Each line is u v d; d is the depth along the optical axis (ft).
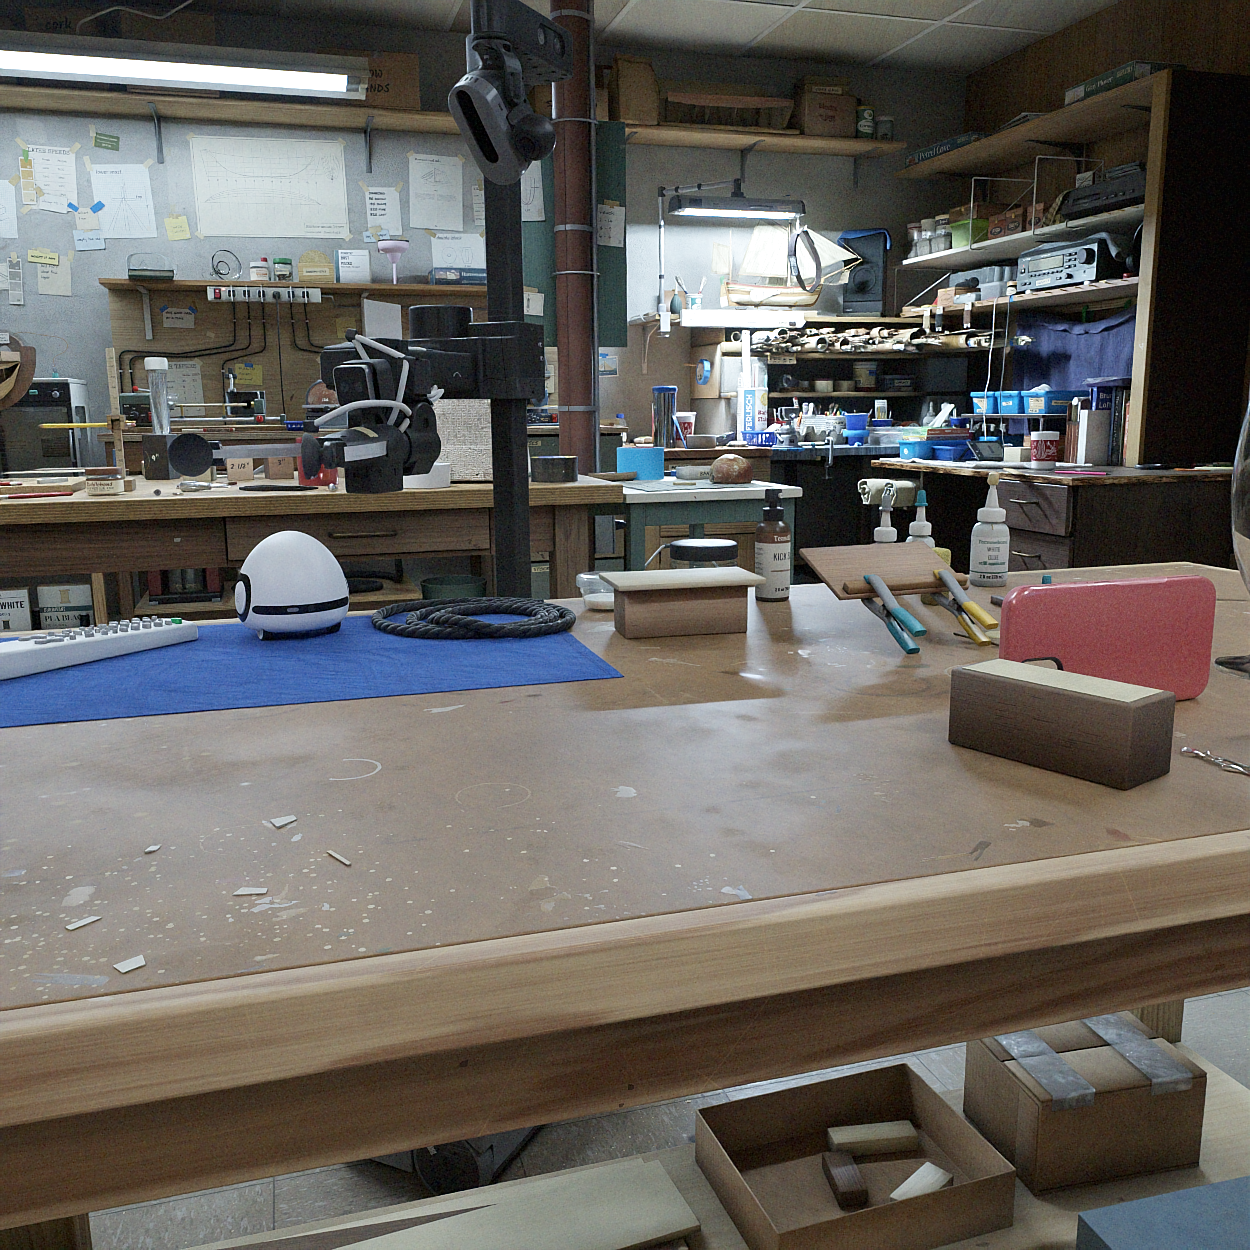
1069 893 1.570
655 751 2.133
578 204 9.314
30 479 7.650
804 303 15.491
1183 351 11.927
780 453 13.991
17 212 13.457
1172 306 11.788
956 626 3.293
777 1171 3.767
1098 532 10.866
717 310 14.818
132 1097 1.238
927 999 1.788
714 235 15.982
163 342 14.083
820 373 16.825
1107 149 13.938
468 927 1.419
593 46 9.242
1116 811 1.797
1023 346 15.138
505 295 4.755
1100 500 10.807
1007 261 15.800
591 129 9.356
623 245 9.785
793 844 1.676
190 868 1.610
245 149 14.045
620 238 9.759
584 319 9.507
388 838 1.715
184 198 13.948
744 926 1.427
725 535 13.703
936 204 16.887
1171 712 1.941
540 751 2.140
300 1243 3.430
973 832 1.715
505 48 4.163
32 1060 1.200
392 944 1.376
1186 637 2.413
